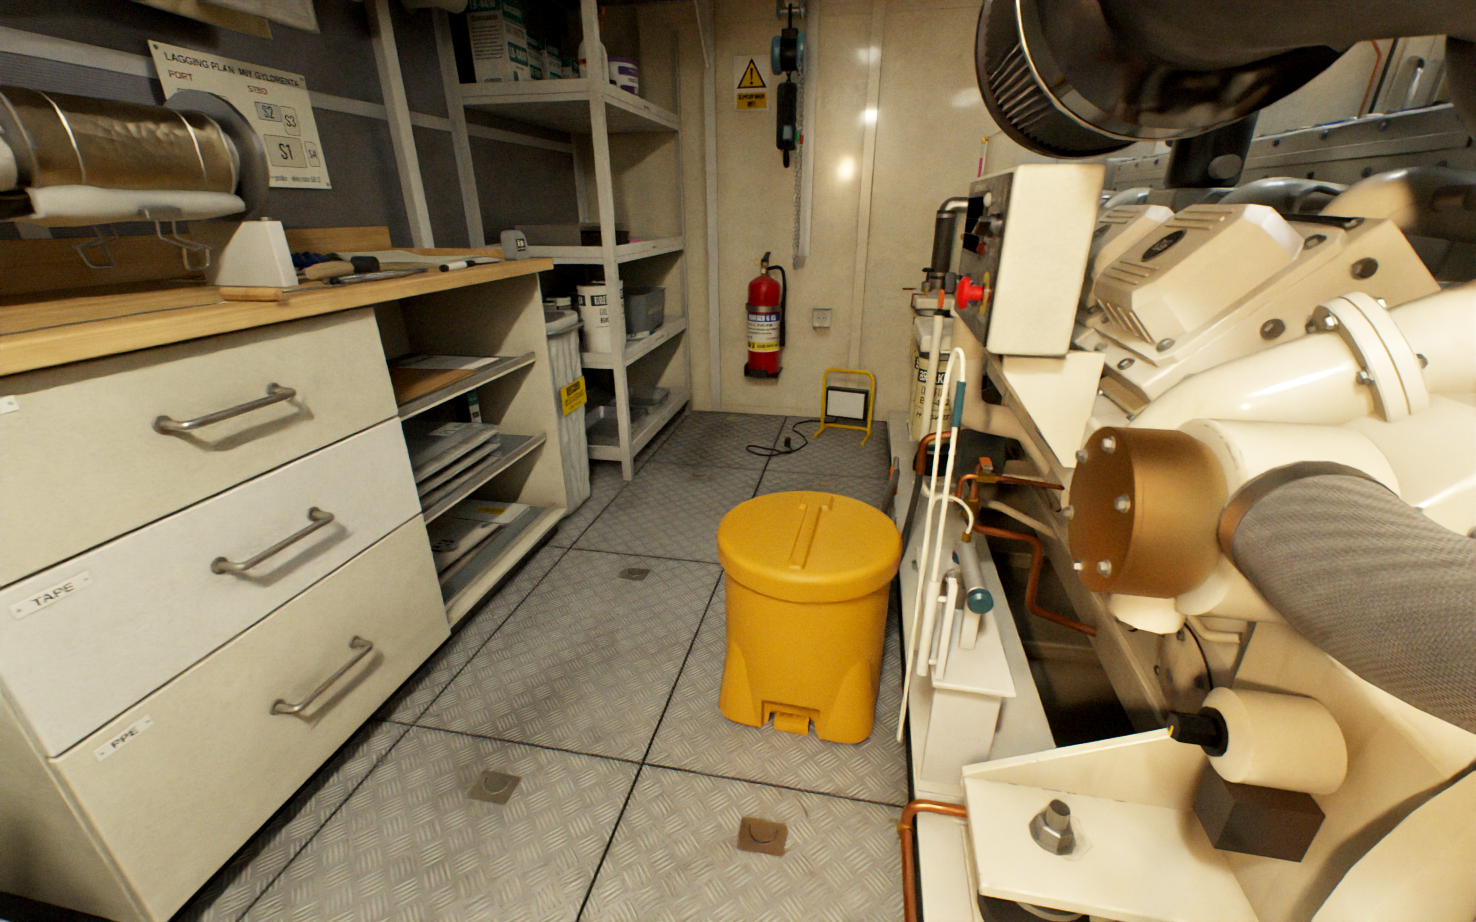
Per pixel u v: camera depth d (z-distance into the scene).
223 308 0.825
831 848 1.007
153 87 1.149
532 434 1.869
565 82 1.862
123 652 0.754
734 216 2.785
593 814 1.066
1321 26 0.379
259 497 0.913
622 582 1.727
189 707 0.836
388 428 1.154
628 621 1.564
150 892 0.805
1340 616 0.357
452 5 1.693
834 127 2.569
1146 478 0.502
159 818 0.809
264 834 1.035
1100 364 0.783
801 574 1.043
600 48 1.975
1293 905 0.638
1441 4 0.346
